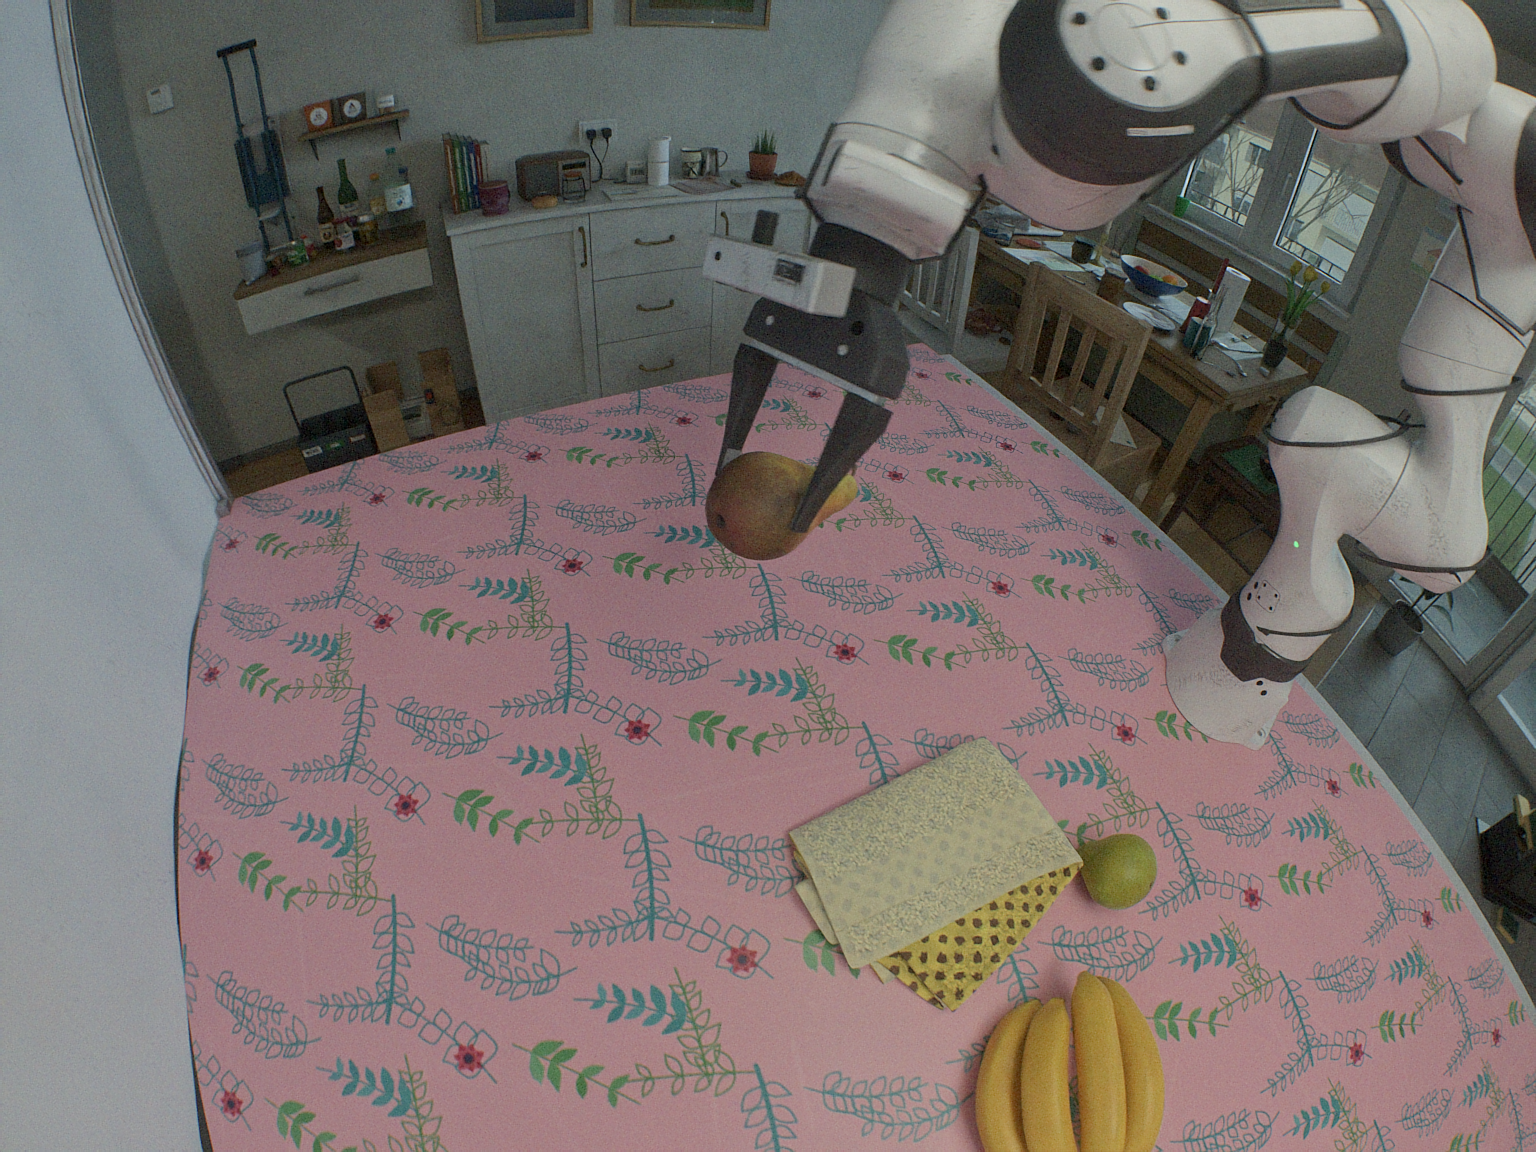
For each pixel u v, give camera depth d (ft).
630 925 1.500
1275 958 1.364
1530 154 0.465
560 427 3.036
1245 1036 1.204
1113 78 0.573
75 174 1.196
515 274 6.214
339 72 4.678
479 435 2.961
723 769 1.854
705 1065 1.254
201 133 4.252
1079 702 2.084
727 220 6.727
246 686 1.852
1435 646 5.951
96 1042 0.674
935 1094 1.206
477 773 1.765
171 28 3.268
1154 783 1.850
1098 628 2.338
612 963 1.422
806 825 1.698
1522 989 0.943
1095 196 0.817
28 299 1.036
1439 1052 0.934
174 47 3.433
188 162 4.367
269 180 4.987
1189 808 1.777
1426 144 0.743
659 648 2.154
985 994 1.393
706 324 7.746
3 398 0.948
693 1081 1.223
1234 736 1.936
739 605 2.314
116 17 2.768
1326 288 5.020
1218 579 6.690
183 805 1.496
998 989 1.402
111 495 1.535
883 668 2.154
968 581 2.476
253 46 3.809
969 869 1.560
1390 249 5.115
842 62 7.068
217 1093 0.928
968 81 0.858
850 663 2.162
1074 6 0.558
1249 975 1.341
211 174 4.616
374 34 4.580
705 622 2.247
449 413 7.114
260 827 1.515
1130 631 2.335
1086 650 2.255
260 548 2.325
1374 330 5.764
